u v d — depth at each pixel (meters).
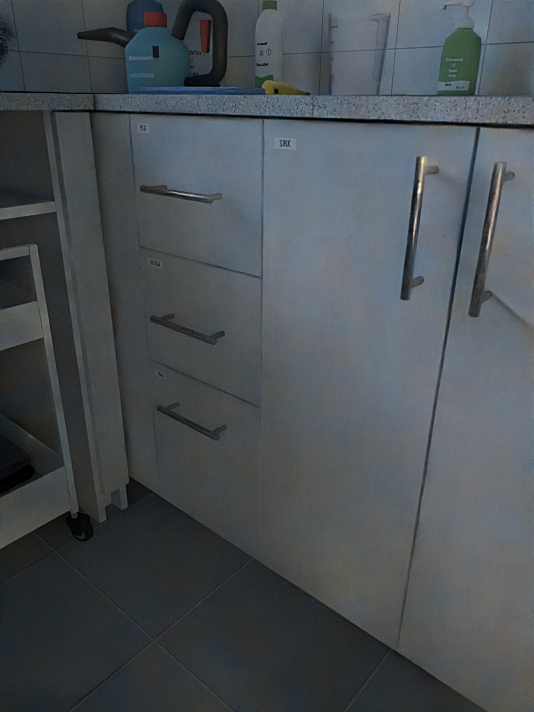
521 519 0.692
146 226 0.998
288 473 0.952
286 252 0.806
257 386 0.935
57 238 1.027
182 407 1.098
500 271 0.616
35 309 1.013
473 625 0.792
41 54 1.464
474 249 0.628
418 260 0.676
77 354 1.119
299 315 0.827
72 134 0.963
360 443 0.826
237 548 1.226
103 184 1.043
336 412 0.838
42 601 1.091
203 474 1.122
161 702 0.911
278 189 0.781
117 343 1.182
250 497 1.043
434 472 0.755
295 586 1.132
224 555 1.207
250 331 0.906
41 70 1.476
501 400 0.662
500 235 0.605
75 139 0.970
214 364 0.992
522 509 0.687
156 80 1.087
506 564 0.726
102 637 1.020
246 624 1.049
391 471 0.804
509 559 0.721
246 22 1.458
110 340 1.146
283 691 0.931
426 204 0.648
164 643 1.010
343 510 0.892
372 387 0.780
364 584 0.913
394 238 0.688
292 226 0.785
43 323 1.032
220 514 1.126
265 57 1.296
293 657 0.988
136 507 1.345
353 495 0.868
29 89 1.466
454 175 0.617
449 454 0.731
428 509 0.781
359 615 0.944
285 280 0.824
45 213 1.028
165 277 1.007
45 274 1.099
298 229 0.780
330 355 0.812
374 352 0.759
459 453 0.721
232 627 1.043
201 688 0.934
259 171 0.793
